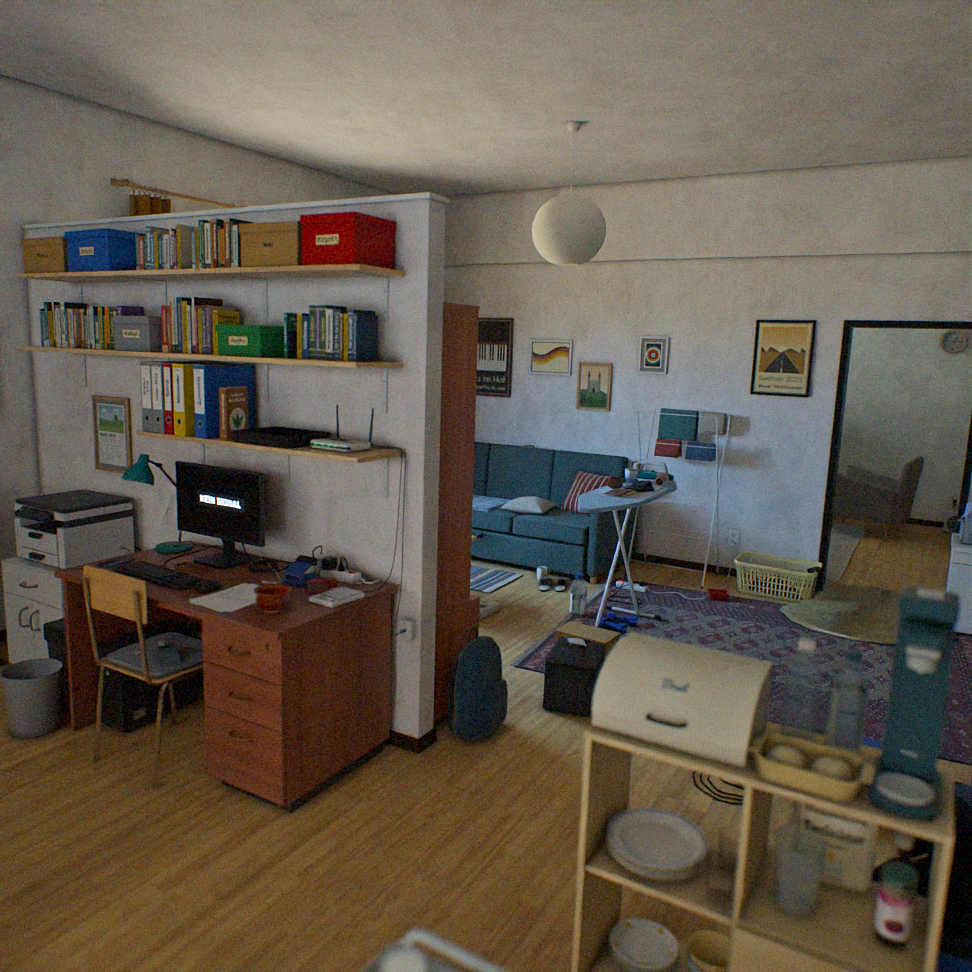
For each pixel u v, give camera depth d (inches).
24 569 155.49
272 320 140.59
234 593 125.32
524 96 168.89
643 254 251.42
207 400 135.30
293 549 145.31
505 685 144.53
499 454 278.54
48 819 114.25
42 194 176.25
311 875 104.13
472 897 100.97
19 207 172.33
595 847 83.50
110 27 138.34
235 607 118.83
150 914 96.18
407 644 134.75
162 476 161.16
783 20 126.36
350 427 134.84
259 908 97.79
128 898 98.80
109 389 166.08
